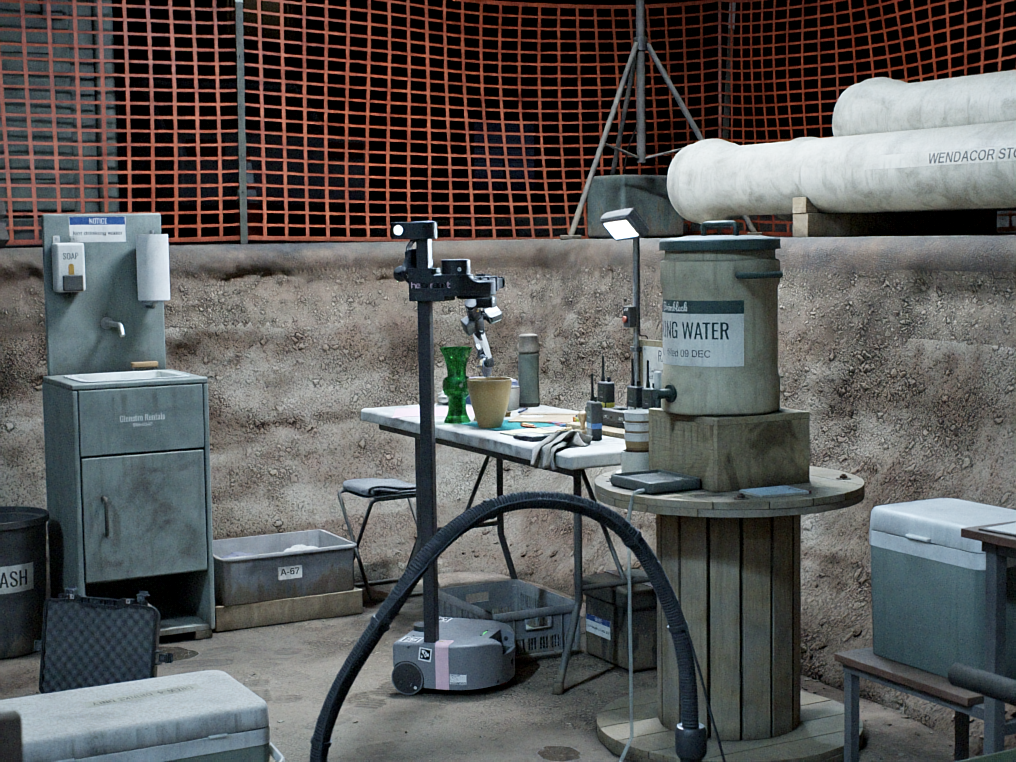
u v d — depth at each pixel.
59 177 7.216
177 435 5.454
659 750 4.171
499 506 2.751
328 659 5.276
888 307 5.227
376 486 6.086
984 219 6.472
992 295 4.855
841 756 4.182
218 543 5.977
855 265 5.344
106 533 5.321
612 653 5.137
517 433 4.991
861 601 5.010
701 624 4.235
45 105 7.160
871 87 6.452
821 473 4.463
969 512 3.591
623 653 5.079
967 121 5.954
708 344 4.181
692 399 4.208
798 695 4.360
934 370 5.051
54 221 5.622
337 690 2.712
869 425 5.310
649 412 4.418
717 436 4.147
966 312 4.939
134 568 5.417
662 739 4.261
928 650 3.541
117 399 5.348
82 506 5.328
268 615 5.734
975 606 3.409
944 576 3.479
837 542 5.246
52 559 5.664
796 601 4.314
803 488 4.209
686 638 2.856
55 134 6.897
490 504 2.757
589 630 5.254
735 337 4.173
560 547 6.434
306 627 5.710
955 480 4.852
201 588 5.624
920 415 5.092
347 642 5.494
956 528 3.443
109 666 4.626
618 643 5.102
